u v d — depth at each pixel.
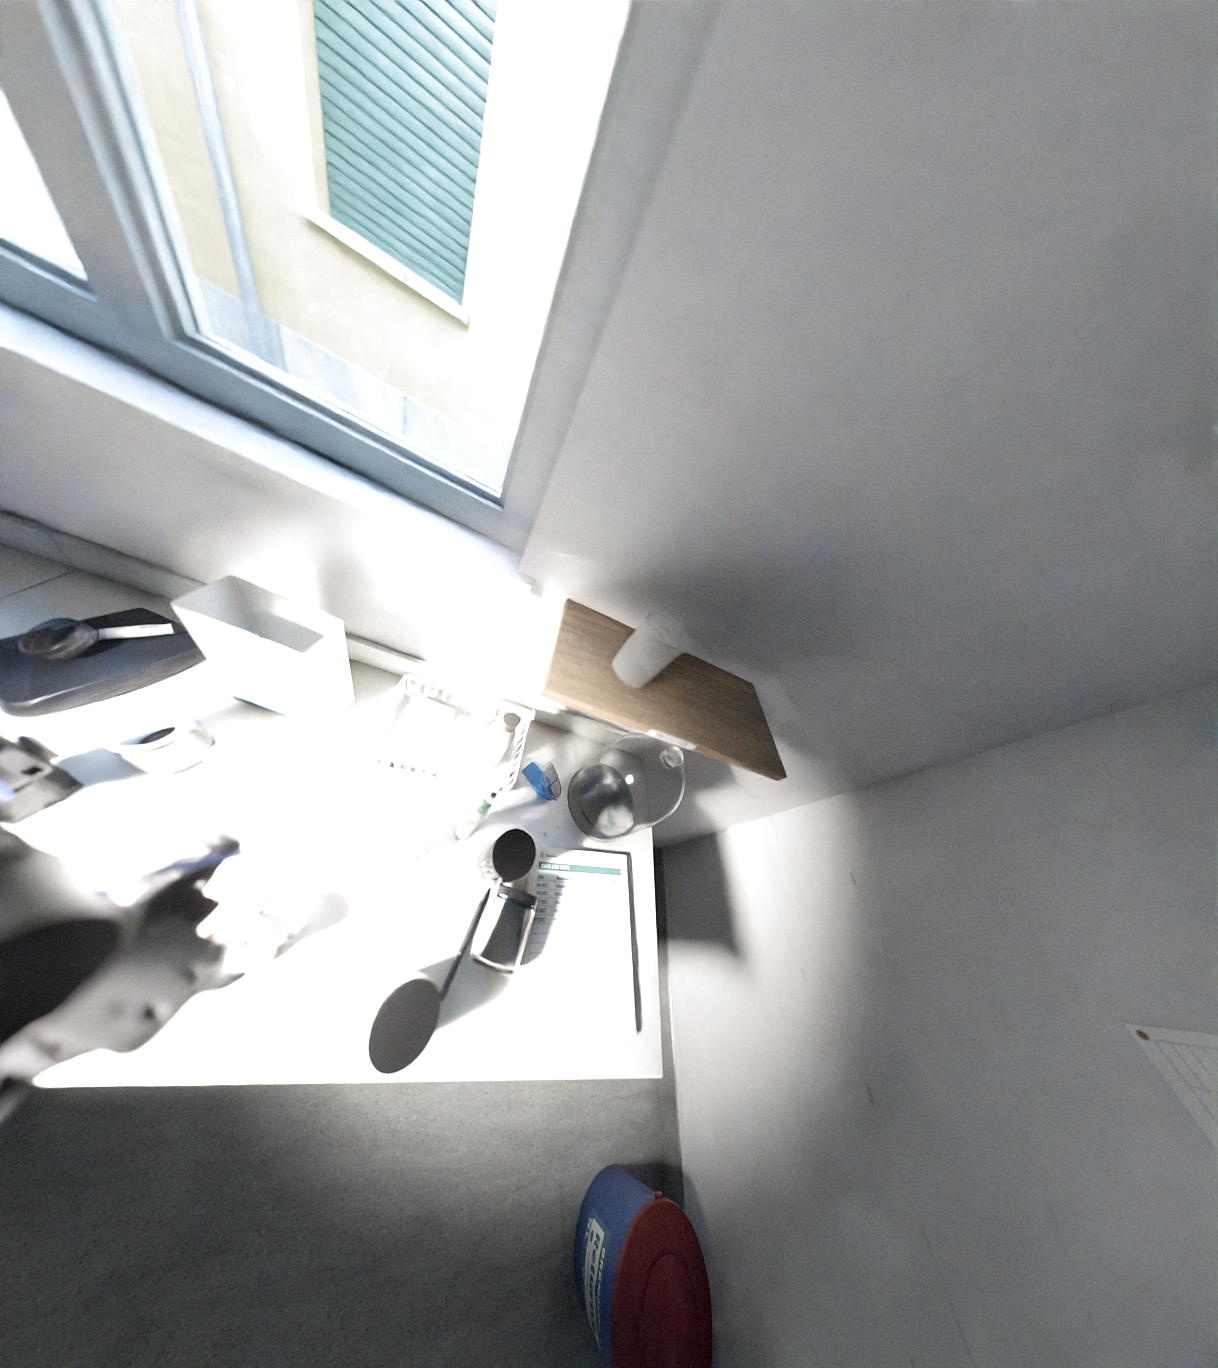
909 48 0.192
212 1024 0.342
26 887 0.140
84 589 0.523
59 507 0.470
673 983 1.233
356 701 0.610
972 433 0.320
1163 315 0.257
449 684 0.688
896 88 0.201
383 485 0.459
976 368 0.287
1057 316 0.262
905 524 0.388
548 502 0.405
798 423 0.326
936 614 0.477
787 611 0.495
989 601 0.454
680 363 0.301
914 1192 0.596
